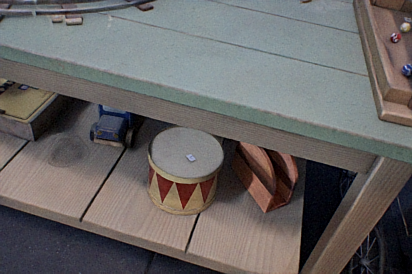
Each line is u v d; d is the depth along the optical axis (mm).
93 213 764
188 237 750
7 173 814
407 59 526
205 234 760
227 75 462
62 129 939
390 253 1043
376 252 1040
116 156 892
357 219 543
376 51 501
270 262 730
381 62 471
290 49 536
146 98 516
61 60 444
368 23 572
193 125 525
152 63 461
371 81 485
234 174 896
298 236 784
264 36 557
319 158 505
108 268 908
